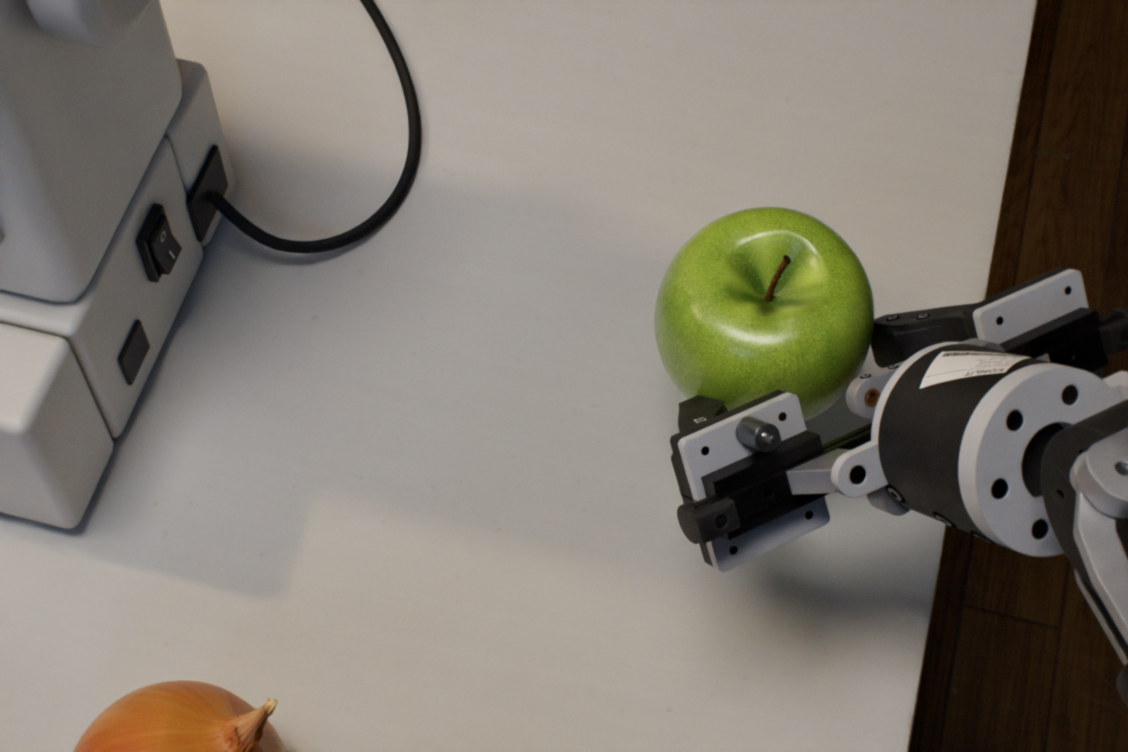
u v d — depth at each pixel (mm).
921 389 532
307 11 845
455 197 787
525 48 834
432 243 773
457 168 795
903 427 533
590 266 767
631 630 677
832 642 675
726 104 816
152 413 726
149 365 724
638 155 800
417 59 829
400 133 806
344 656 670
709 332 616
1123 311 598
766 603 683
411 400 730
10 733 653
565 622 678
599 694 663
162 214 691
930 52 833
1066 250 1683
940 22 843
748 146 803
